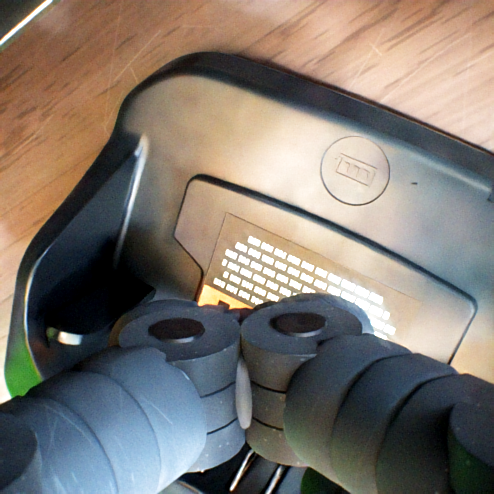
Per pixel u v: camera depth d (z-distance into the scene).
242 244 0.184
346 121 0.168
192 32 0.192
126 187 0.191
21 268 0.171
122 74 0.203
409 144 0.165
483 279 0.166
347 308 0.105
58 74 0.211
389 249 0.173
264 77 0.177
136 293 0.196
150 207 0.194
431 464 0.074
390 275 0.171
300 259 0.179
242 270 0.186
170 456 0.085
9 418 0.077
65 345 0.186
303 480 0.133
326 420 0.084
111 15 0.199
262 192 0.181
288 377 0.091
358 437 0.080
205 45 0.192
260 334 0.095
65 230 0.173
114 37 0.201
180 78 0.180
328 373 0.086
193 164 0.186
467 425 0.072
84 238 0.183
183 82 0.180
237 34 0.187
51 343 0.181
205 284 0.192
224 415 0.094
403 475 0.076
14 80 0.218
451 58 0.170
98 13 0.201
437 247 0.168
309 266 0.179
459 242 0.166
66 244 0.176
